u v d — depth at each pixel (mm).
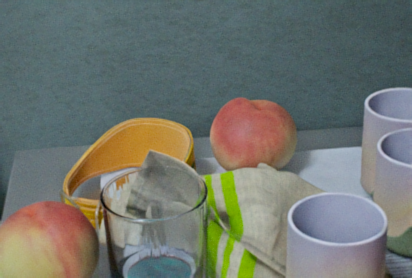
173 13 1136
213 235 694
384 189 707
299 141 922
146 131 860
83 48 1147
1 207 1244
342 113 1224
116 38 1144
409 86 1214
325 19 1158
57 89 1170
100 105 1186
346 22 1163
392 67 1199
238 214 726
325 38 1171
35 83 1163
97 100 1182
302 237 601
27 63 1149
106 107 1188
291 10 1148
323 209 654
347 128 945
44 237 655
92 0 1118
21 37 1132
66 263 654
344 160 881
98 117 1194
